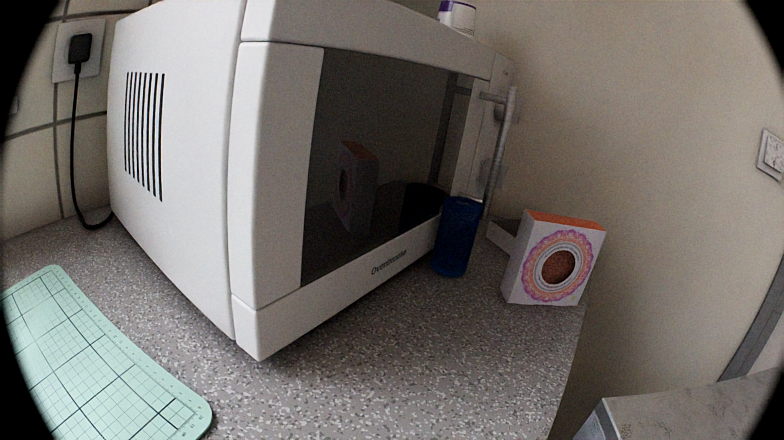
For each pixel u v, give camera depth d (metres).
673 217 0.503
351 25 0.211
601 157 0.552
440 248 0.440
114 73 0.309
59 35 0.255
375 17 0.226
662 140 0.486
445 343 0.332
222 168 0.209
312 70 0.200
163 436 0.171
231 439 0.193
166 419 0.184
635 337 0.580
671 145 0.479
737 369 0.447
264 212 0.209
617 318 0.594
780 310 0.378
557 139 0.585
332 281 0.297
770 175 0.367
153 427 0.173
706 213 0.466
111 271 0.308
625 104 0.506
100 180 0.414
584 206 0.588
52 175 0.330
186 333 0.270
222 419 0.206
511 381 0.294
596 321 0.618
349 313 0.349
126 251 0.348
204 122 0.210
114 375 0.196
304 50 0.188
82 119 0.353
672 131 0.472
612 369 0.616
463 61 0.363
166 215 0.273
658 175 0.504
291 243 0.239
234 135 0.195
